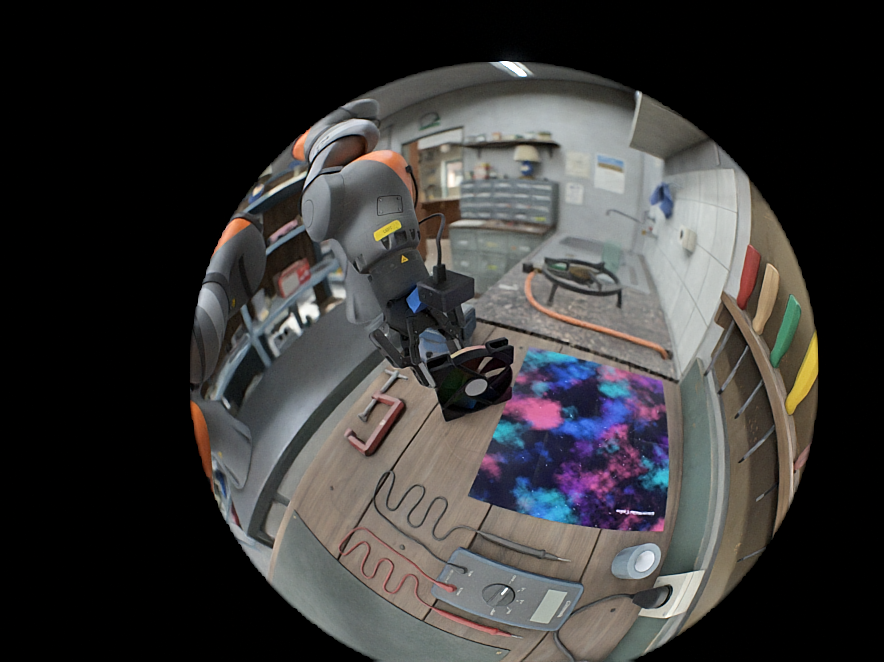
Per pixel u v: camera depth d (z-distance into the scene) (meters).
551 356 0.494
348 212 0.168
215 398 0.322
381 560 0.212
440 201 3.480
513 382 0.447
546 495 0.303
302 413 0.422
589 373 0.463
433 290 0.203
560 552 0.242
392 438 0.359
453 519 0.277
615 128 0.806
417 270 0.248
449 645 0.111
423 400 0.415
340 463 0.315
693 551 0.144
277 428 0.378
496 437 0.368
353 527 0.242
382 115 0.850
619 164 1.151
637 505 0.277
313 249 1.142
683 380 0.425
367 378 1.643
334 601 0.113
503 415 0.396
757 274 0.125
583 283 0.662
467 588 0.181
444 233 4.026
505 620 0.146
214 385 0.338
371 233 0.195
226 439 0.186
